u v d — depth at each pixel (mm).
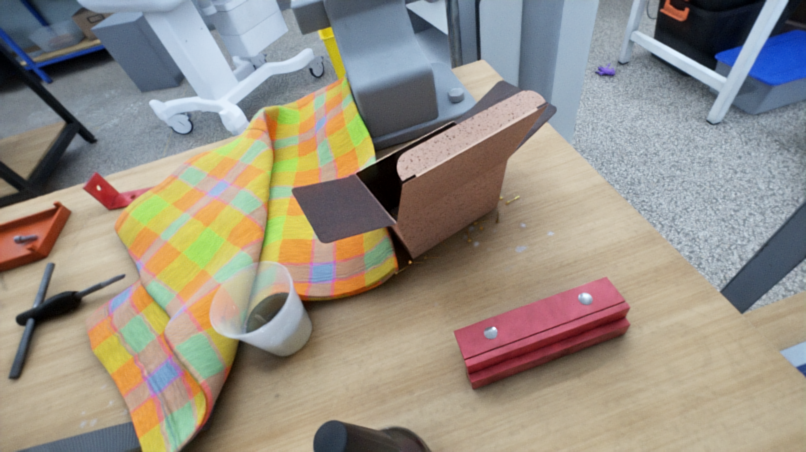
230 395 237
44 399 259
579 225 278
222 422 227
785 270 385
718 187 1365
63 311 304
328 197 253
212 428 225
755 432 179
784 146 1439
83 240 370
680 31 1765
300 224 314
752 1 1568
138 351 265
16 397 264
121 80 3192
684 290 231
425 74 342
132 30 2566
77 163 2342
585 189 300
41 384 267
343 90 411
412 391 220
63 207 398
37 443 238
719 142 1512
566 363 215
